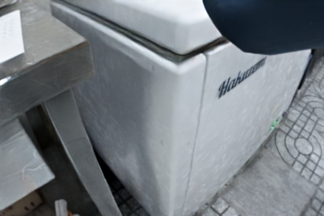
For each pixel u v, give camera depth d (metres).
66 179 0.804
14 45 0.188
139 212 0.900
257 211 0.879
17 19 0.256
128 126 0.512
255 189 0.964
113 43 0.381
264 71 0.523
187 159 0.450
